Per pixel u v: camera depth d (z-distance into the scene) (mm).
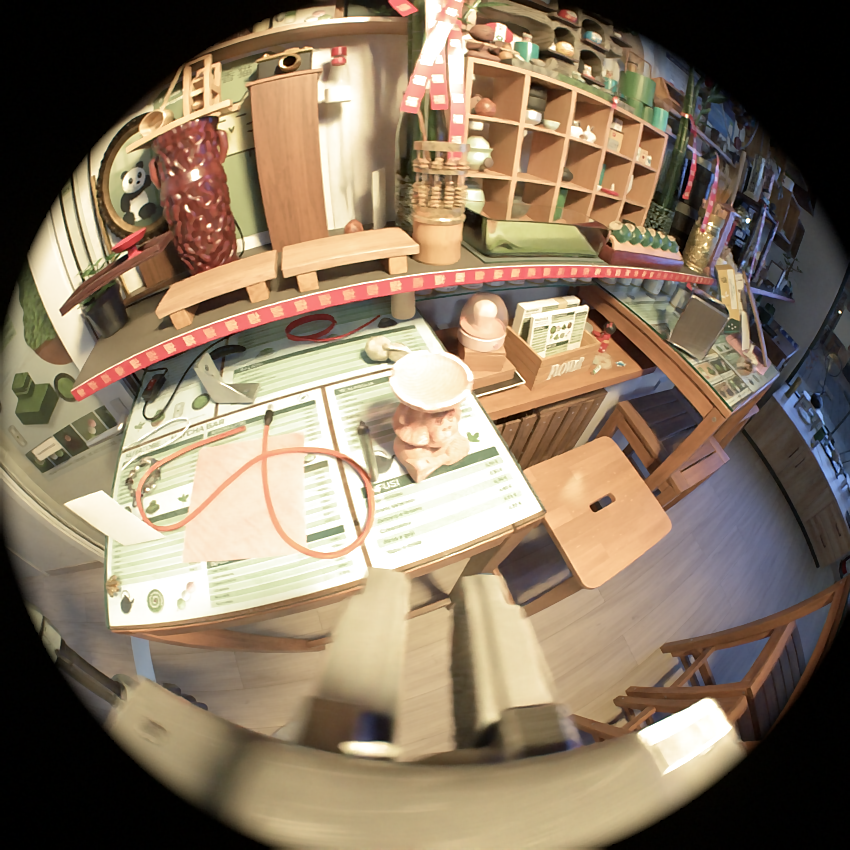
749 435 1843
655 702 677
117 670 691
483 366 614
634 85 298
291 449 380
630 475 762
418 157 334
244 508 334
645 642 1062
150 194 289
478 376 616
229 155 337
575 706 915
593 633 1115
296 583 297
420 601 1206
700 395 580
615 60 290
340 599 338
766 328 1294
